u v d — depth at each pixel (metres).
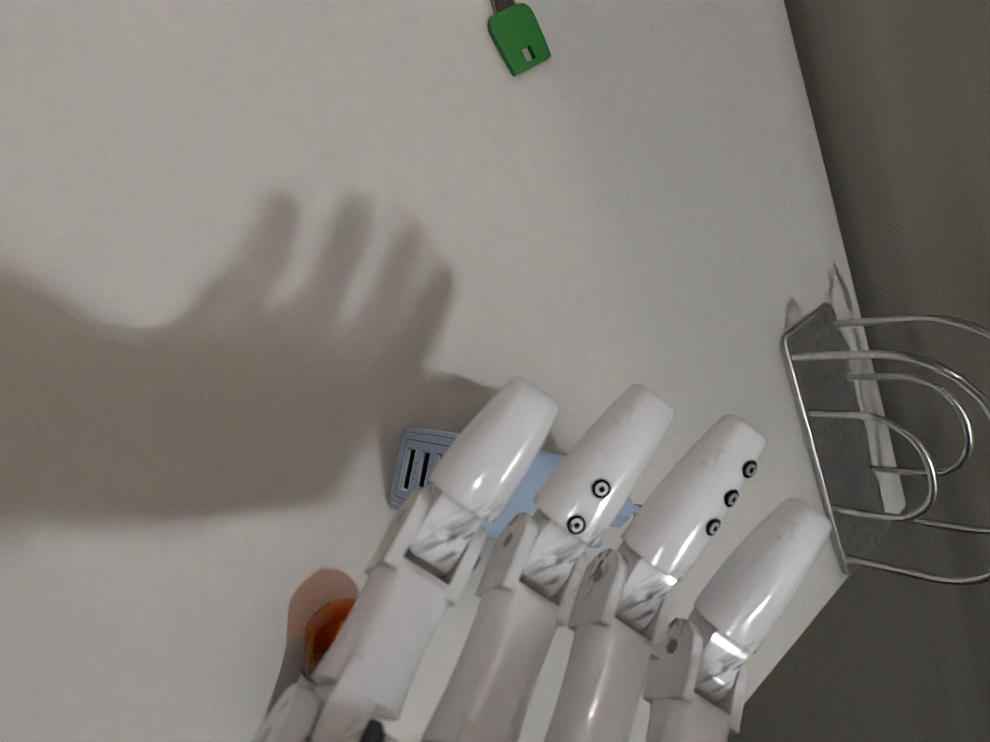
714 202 0.311
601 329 0.267
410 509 0.107
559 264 0.255
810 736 0.595
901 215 0.357
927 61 0.319
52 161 0.162
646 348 0.282
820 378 0.353
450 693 0.101
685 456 0.125
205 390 0.181
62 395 0.162
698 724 0.113
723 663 0.122
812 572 0.351
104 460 0.167
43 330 0.160
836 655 0.529
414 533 0.105
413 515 0.106
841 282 0.375
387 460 0.212
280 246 0.194
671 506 0.120
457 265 0.229
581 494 0.114
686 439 0.295
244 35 0.189
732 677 0.122
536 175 0.250
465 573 0.106
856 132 0.357
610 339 0.270
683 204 0.298
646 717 0.277
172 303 0.177
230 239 0.186
